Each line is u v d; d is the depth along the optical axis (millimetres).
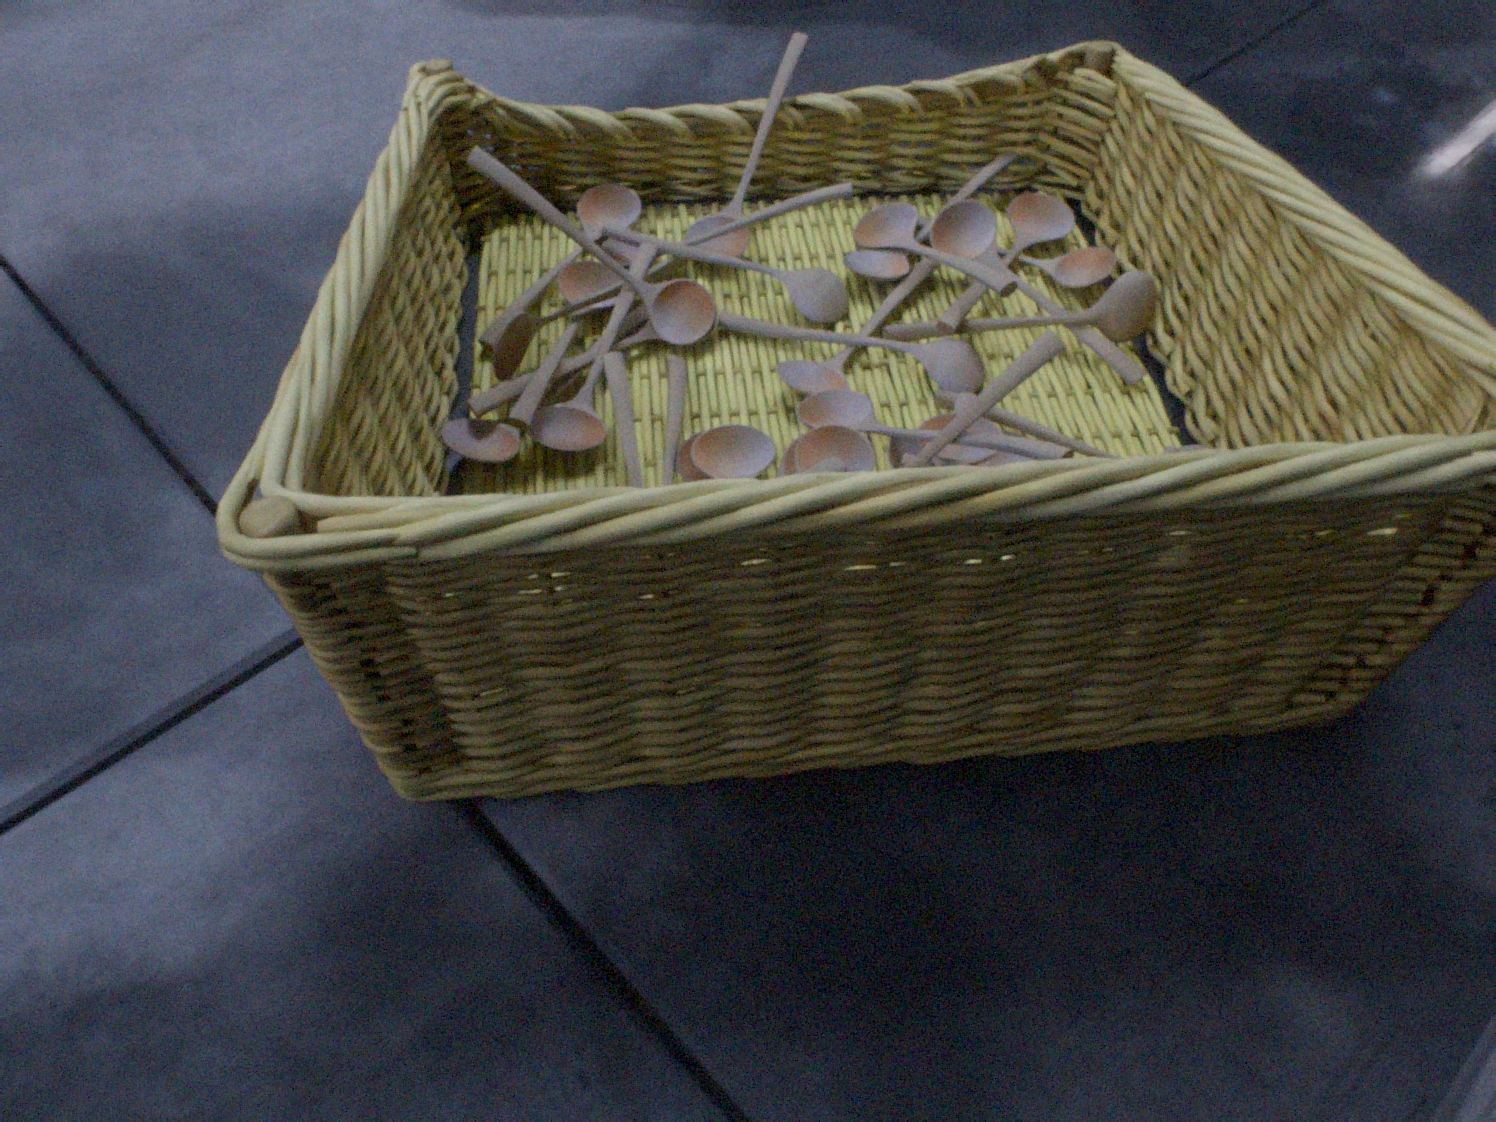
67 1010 432
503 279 707
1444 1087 422
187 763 500
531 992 438
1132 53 917
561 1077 419
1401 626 447
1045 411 639
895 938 454
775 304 696
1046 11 961
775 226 746
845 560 380
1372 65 912
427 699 425
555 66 893
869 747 488
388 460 505
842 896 464
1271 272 551
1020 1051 428
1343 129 848
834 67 896
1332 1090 421
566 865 473
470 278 719
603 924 456
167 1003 434
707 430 594
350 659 394
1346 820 490
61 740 505
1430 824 490
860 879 469
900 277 689
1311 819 491
